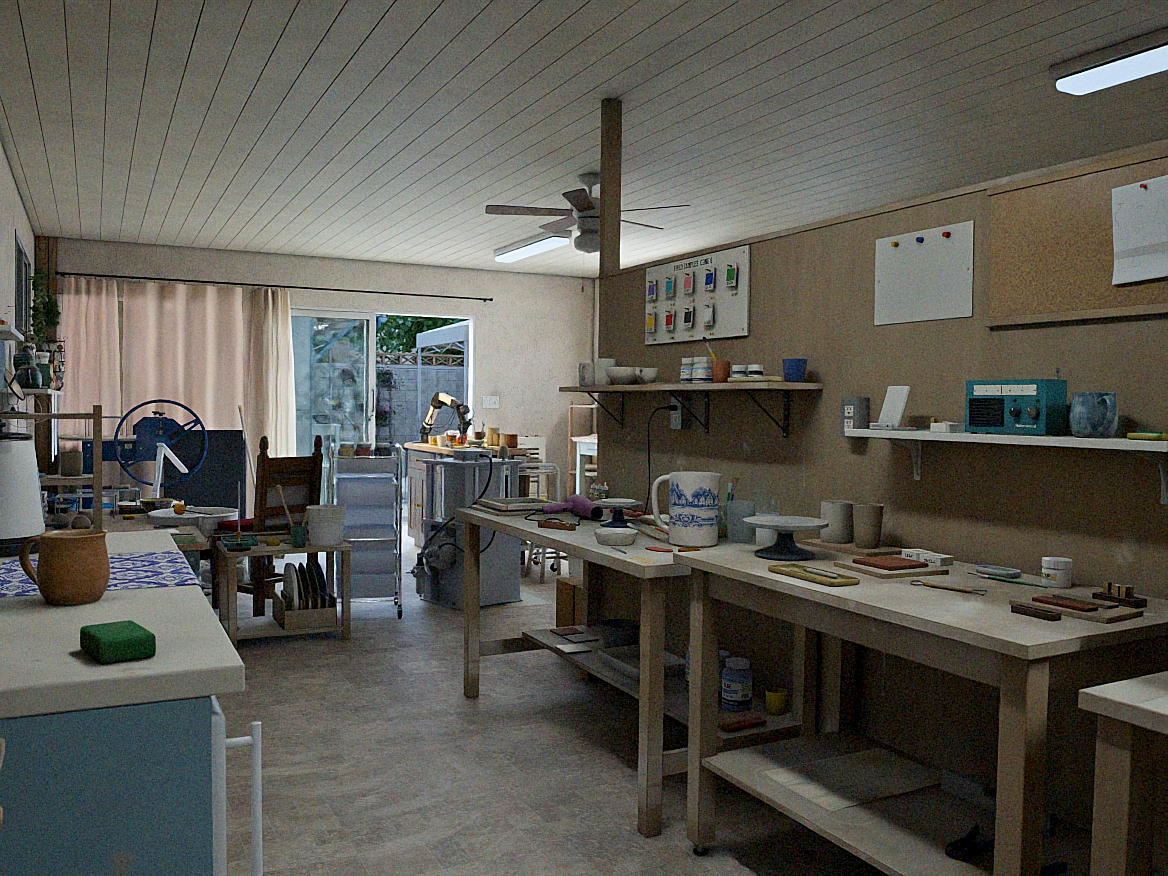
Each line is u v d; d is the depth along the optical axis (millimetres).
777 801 2221
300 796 2860
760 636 3160
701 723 2487
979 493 2375
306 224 7099
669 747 3323
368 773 3050
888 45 3440
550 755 3234
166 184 5797
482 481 5601
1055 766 2180
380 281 8949
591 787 2966
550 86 3952
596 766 3140
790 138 4673
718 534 3126
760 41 3427
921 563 2251
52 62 3679
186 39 3449
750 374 3034
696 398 3491
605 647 3716
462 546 5489
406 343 20167
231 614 4520
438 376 17419
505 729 3488
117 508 6160
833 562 2396
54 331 7708
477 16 3235
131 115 4381
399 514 5245
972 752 2391
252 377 8411
